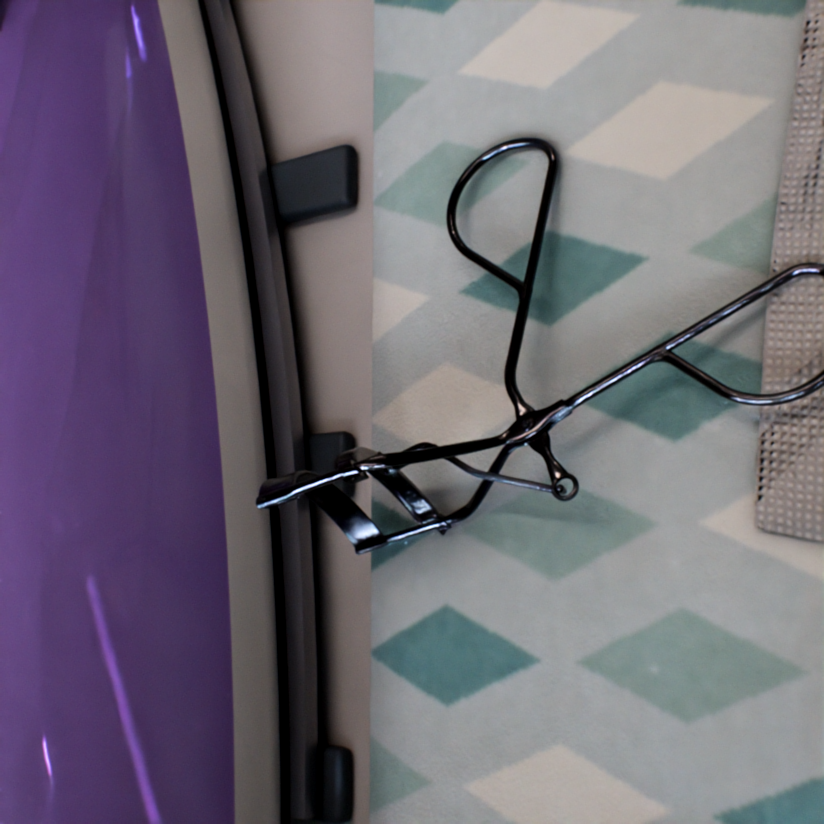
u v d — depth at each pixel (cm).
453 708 20.4
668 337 19.0
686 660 18.0
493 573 20.3
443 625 20.7
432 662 20.8
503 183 21.4
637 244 19.6
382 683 21.5
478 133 21.9
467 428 21.0
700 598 18.1
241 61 28.5
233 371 24.8
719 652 17.8
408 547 21.4
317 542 26.0
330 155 26.8
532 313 20.6
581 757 18.8
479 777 19.9
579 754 18.9
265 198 27.1
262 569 24.0
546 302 20.5
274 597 24.5
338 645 25.2
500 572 20.2
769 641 17.3
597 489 19.3
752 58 18.9
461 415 21.2
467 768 20.0
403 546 21.5
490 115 21.8
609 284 19.8
